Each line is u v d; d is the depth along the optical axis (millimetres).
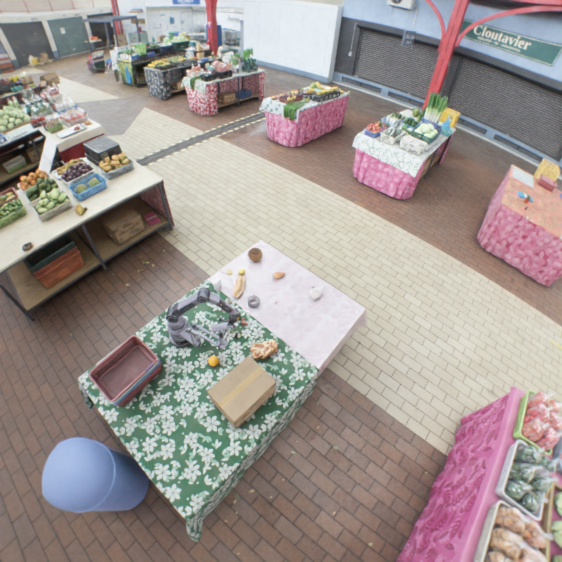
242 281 2723
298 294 2698
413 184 5026
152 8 13918
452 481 2064
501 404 2194
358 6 8171
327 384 2960
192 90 7062
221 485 1685
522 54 6149
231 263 2891
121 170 3673
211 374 2148
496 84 7136
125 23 15461
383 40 8504
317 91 5999
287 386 2130
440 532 1719
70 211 3164
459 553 1391
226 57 8538
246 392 1868
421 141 4703
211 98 7029
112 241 3828
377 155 5007
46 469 1399
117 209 4286
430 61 7999
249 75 8267
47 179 3295
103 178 3447
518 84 6716
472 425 2404
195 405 1988
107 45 15533
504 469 1653
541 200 4221
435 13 6940
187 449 1791
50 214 3051
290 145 6303
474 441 2203
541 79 6088
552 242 3689
